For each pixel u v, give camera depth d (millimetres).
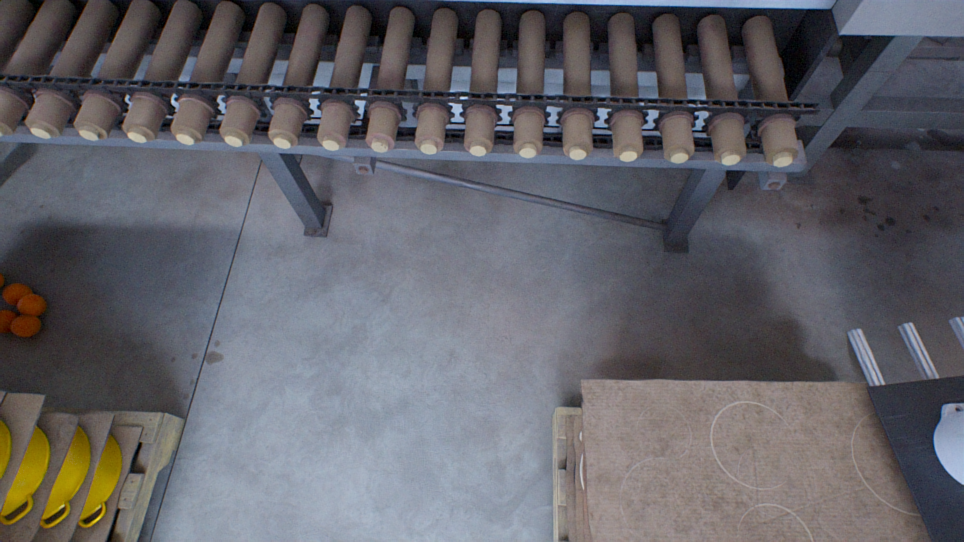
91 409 1703
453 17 1232
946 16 1071
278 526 1681
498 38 1212
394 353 1908
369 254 2076
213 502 1713
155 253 2092
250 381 1874
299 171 1867
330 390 1857
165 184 2226
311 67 1184
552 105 1089
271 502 1710
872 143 2333
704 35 1199
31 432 1290
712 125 1106
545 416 1808
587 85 1138
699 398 1149
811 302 1966
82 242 2117
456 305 1982
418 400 1837
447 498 1706
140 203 2189
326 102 1119
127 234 2129
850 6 1085
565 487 1585
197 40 1285
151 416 1690
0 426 1279
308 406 1835
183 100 1130
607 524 1050
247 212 2164
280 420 1817
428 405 1830
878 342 1900
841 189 2167
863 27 1101
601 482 1081
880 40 1638
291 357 1908
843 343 1900
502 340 1923
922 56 1784
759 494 1068
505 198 2174
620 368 1873
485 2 1254
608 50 1251
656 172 2216
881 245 2059
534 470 1737
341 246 2093
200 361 1907
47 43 1226
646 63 1339
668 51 1166
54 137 1161
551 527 1667
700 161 1185
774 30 1280
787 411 1135
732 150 1069
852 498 1063
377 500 1707
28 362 1916
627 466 1093
